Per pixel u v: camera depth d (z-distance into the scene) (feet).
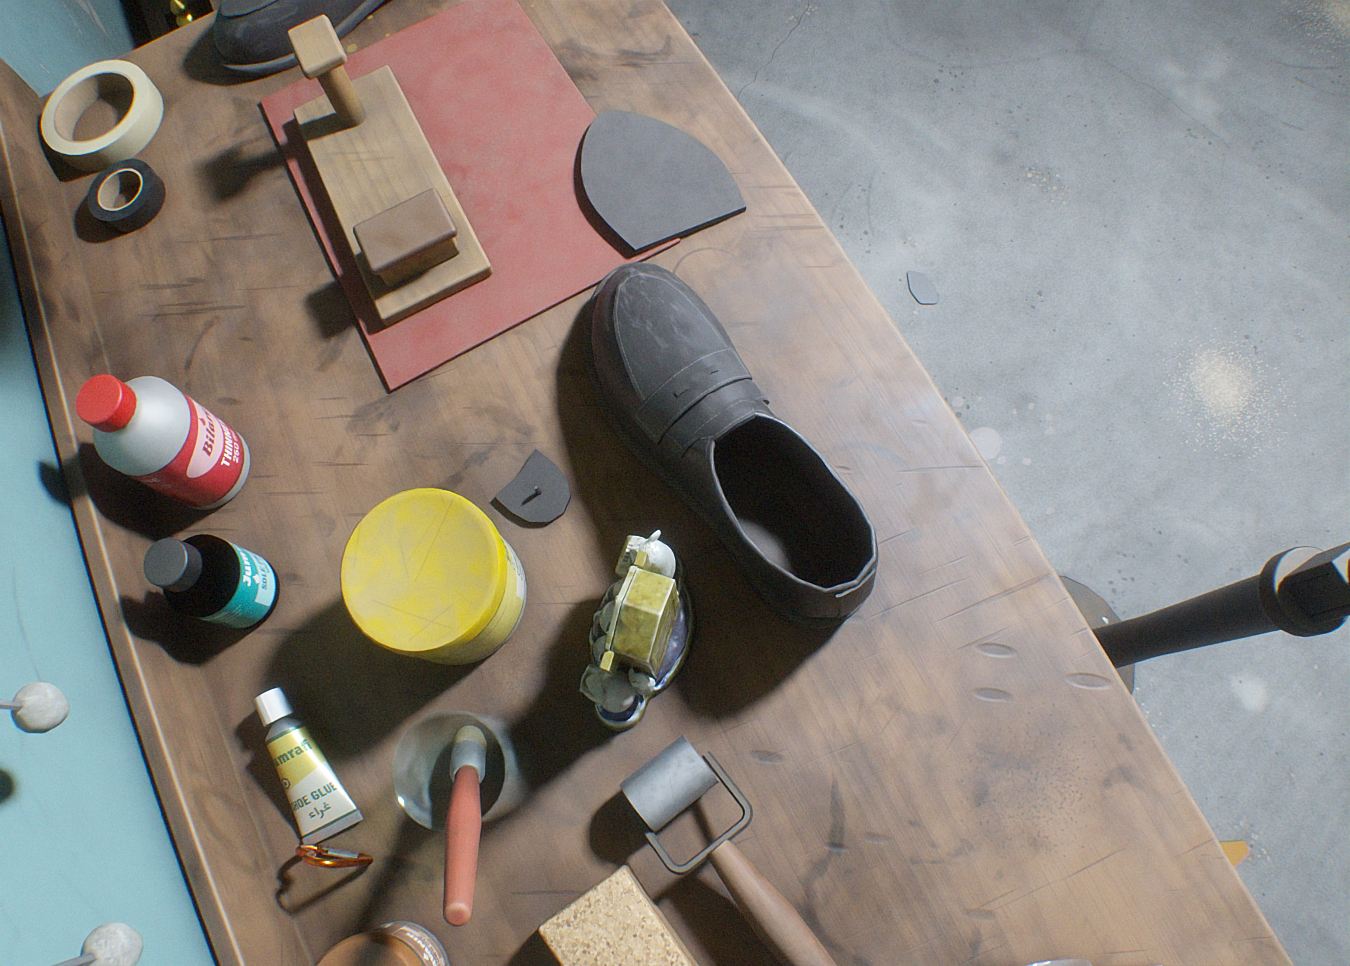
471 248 2.088
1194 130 4.594
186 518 1.972
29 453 1.682
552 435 1.997
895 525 1.903
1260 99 4.651
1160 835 1.681
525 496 1.939
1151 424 4.076
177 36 2.443
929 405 1.984
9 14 2.602
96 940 0.987
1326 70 4.706
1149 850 1.673
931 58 4.788
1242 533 3.895
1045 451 4.056
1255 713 3.645
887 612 1.847
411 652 1.584
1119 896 1.650
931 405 1.984
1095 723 1.757
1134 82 4.705
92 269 2.198
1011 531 1.889
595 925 1.595
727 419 1.683
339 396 2.049
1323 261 4.317
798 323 2.058
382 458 1.997
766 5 4.948
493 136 2.244
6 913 1.092
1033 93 4.695
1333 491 3.936
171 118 2.343
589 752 1.785
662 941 1.581
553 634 1.861
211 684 1.852
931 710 1.782
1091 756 1.737
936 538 1.891
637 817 1.675
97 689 1.546
